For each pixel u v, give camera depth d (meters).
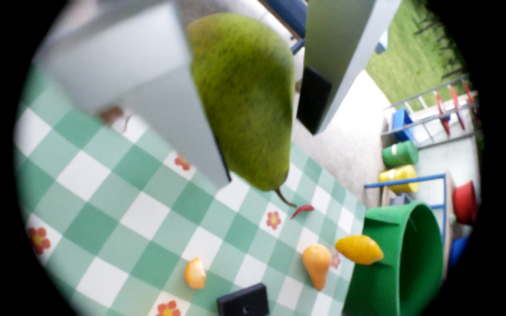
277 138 0.099
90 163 0.316
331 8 0.059
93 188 0.310
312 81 0.082
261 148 0.098
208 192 0.407
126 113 0.363
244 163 0.103
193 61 0.076
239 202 0.436
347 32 0.058
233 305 0.356
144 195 0.348
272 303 0.418
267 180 0.109
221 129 0.086
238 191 0.441
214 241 0.390
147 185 0.354
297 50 1.476
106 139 0.337
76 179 0.300
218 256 0.387
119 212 0.322
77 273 0.269
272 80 0.083
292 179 0.526
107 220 0.310
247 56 0.076
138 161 0.356
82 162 0.310
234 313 0.353
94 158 0.321
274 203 0.481
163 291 0.325
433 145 2.110
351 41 0.059
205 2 1.499
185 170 0.395
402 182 1.658
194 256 0.365
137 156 0.357
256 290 0.385
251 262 0.418
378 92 2.667
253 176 0.108
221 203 0.416
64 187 0.289
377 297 0.679
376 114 2.469
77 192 0.297
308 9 0.067
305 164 0.562
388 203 1.737
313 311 0.465
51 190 0.278
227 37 0.076
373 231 0.812
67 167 0.297
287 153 0.109
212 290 0.365
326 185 0.586
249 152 0.098
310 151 1.686
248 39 0.077
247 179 0.112
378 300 0.675
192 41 0.078
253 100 0.082
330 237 0.548
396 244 0.685
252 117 0.086
